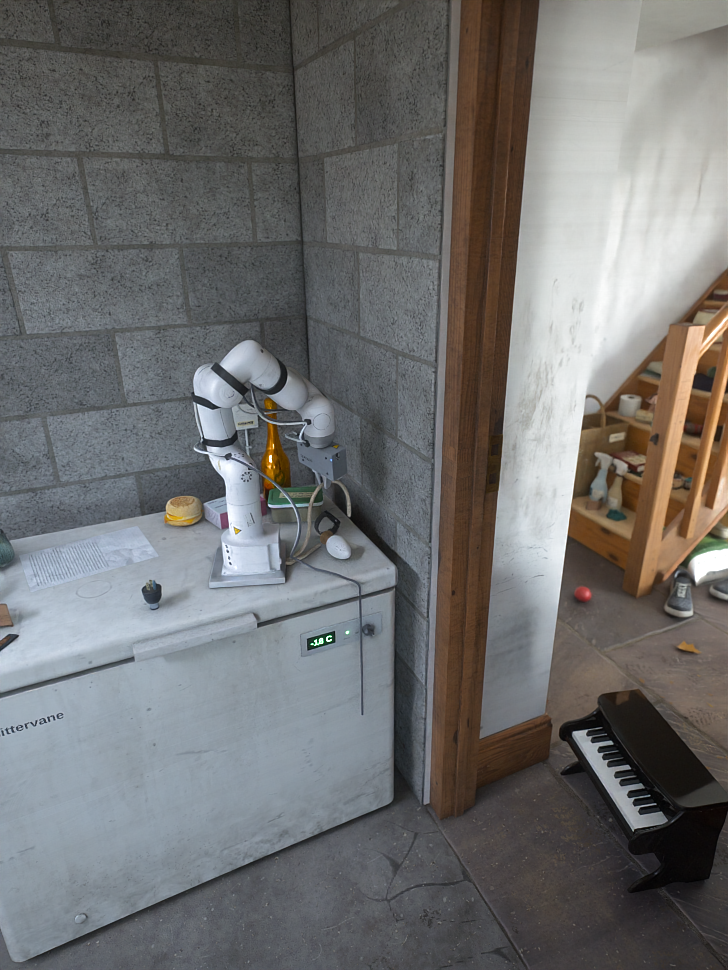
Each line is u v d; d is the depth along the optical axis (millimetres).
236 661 1474
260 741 1593
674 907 1663
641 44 2479
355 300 1705
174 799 1543
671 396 2572
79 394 1877
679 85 3126
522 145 1216
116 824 1497
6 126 1590
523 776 2029
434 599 1644
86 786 1424
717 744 2153
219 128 1783
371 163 1488
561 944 1578
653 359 3681
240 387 1363
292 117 1852
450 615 1595
